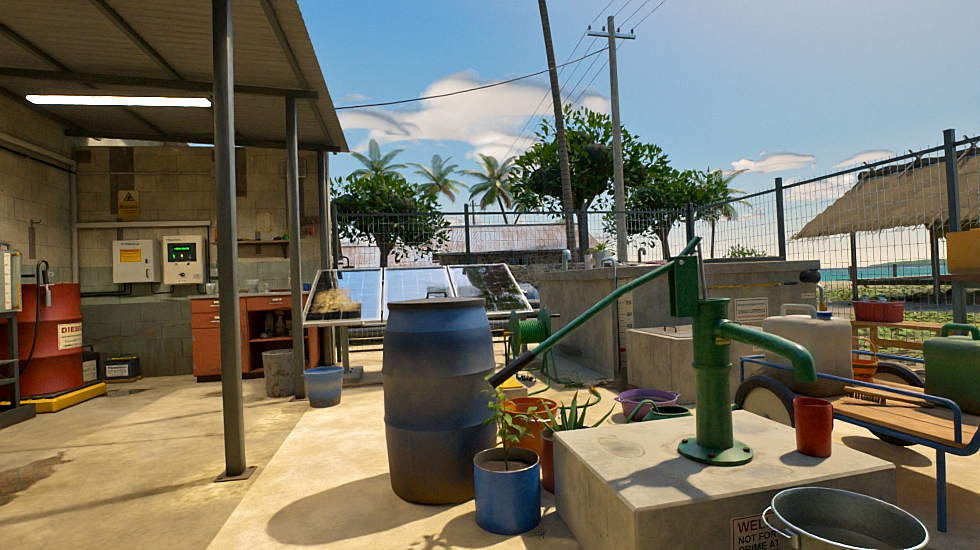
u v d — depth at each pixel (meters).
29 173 4.115
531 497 1.587
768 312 4.196
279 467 2.230
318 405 3.324
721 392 1.390
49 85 3.669
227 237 2.138
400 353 1.812
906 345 3.564
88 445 2.633
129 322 4.785
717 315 1.390
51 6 2.585
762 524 1.181
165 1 2.567
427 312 1.810
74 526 1.690
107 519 1.742
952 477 1.788
